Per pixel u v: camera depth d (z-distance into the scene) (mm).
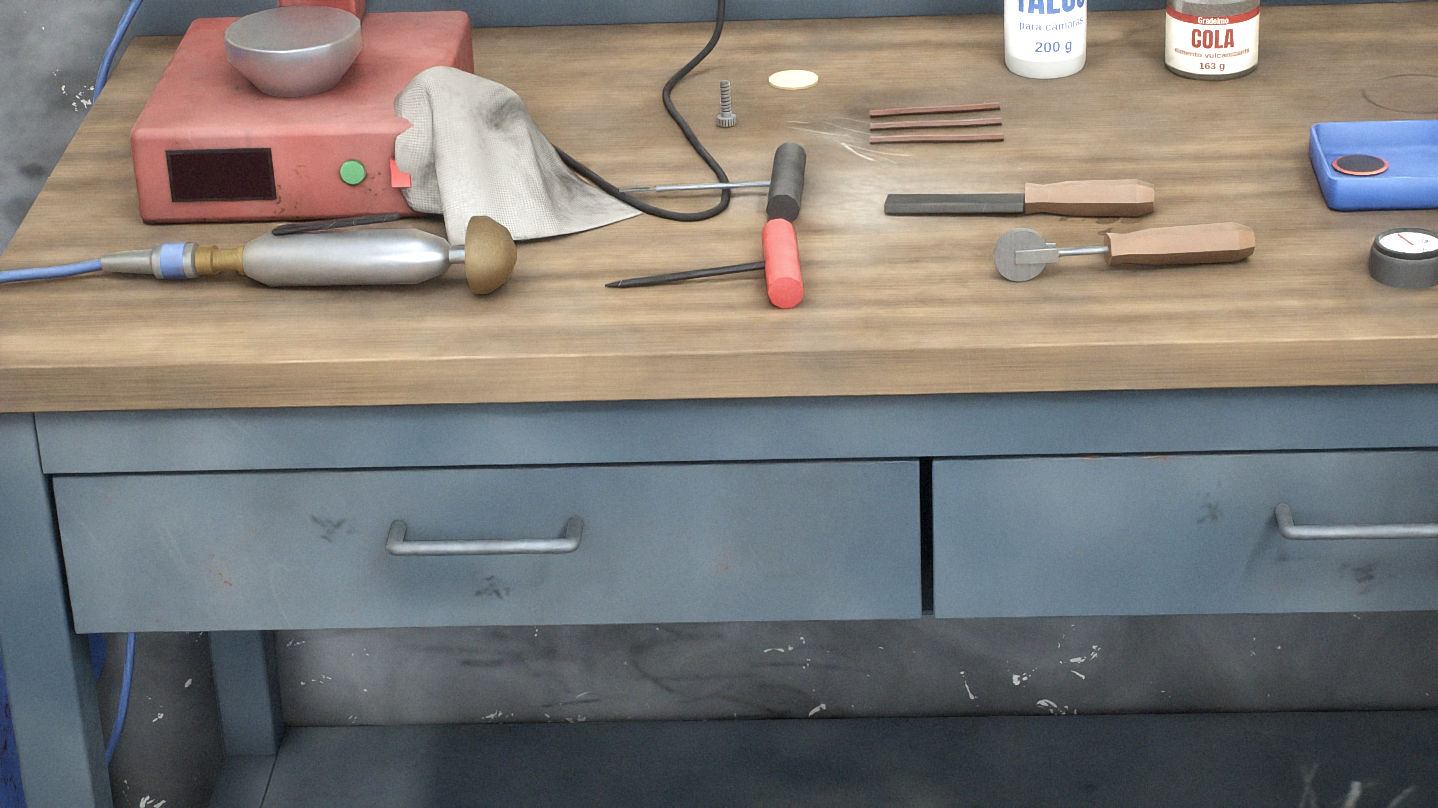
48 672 2183
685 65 2499
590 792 2816
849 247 2187
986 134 2353
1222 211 2217
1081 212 2214
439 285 2157
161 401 2075
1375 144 2294
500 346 2064
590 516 2115
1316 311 2060
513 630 2909
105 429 2096
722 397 2058
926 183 2286
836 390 2053
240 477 2112
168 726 2970
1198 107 2400
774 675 2920
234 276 2186
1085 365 2038
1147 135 2353
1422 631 2873
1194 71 2449
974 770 2823
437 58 2348
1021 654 2900
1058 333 2046
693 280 2147
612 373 2053
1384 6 2587
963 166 2313
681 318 2092
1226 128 2359
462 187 2210
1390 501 2087
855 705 2931
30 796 2230
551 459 2093
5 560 2145
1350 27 2546
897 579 2127
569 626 2905
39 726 2203
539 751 2881
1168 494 2091
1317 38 2526
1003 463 2085
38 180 2726
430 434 2088
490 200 2214
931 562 2219
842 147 2357
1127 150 2327
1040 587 2126
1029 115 2400
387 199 2254
